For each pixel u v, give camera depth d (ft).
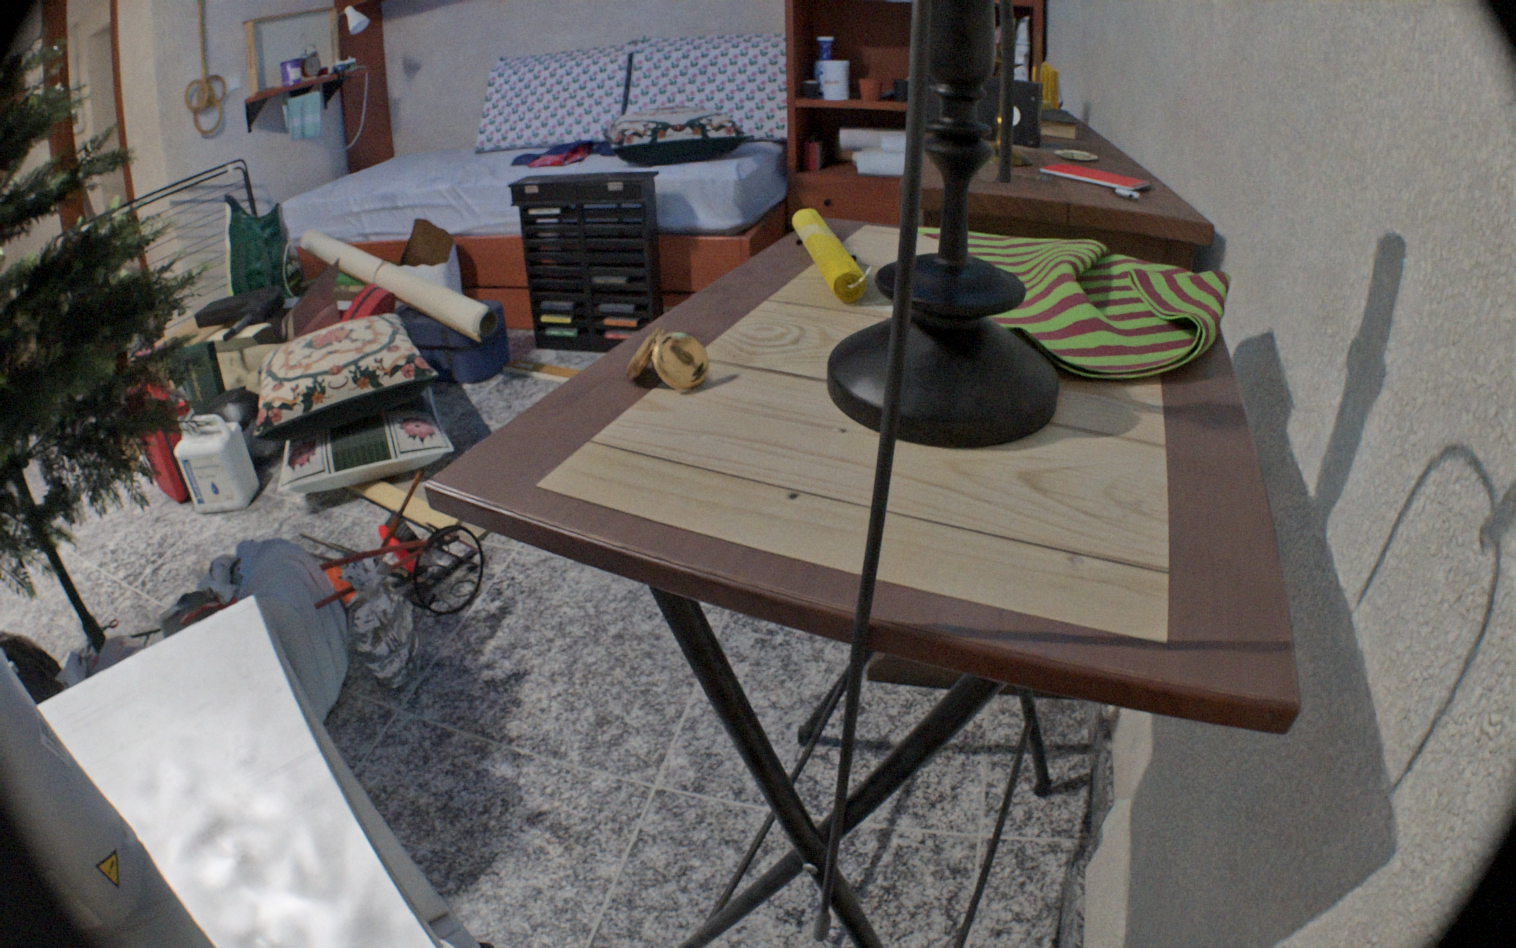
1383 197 1.048
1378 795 0.853
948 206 1.222
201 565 4.659
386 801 3.148
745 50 8.632
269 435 4.926
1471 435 0.778
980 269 1.253
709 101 8.779
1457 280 0.813
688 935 2.658
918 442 1.232
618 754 3.525
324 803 1.019
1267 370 1.967
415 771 3.336
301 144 9.010
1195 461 1.163
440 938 1.966
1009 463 1.178
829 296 1.840
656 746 3.575
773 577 0.968
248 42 7.304
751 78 8.640
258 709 1.177
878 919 2.701
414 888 1.926
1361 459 1.162
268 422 4.894
